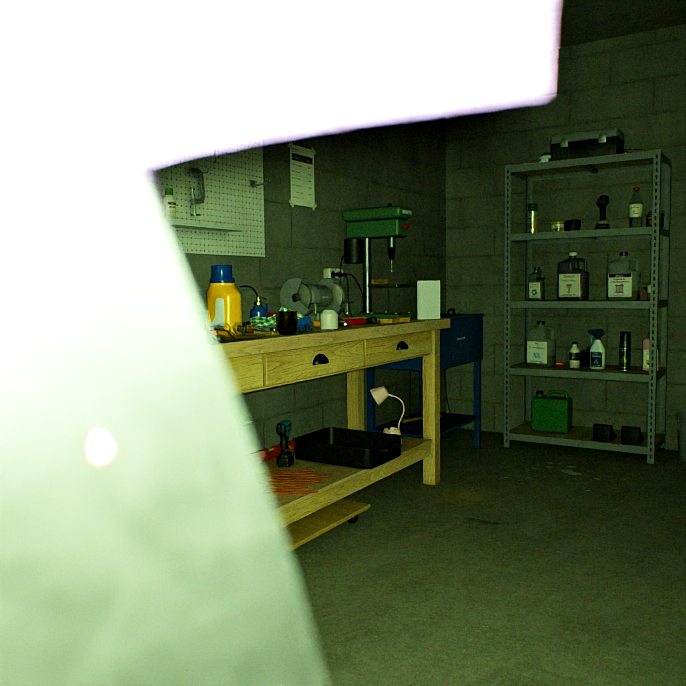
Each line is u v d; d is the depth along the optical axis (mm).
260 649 325
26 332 257
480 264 5000
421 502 3413
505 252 4433
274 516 317
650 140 4351
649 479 3760
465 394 5134
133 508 288
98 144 268
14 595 266
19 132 261
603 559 2677
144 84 252
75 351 266
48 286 256
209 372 287
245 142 3172
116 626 291
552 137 4333
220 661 318
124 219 256
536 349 4514
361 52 238
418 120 4690
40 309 256
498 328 4963
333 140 3826
